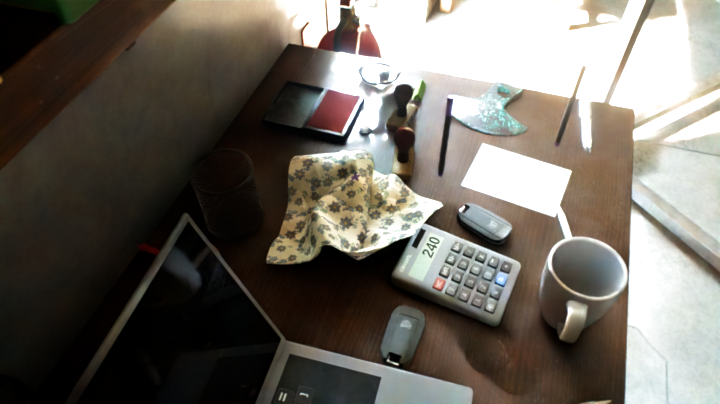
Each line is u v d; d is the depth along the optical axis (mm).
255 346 601
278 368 637
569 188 831
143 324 459
